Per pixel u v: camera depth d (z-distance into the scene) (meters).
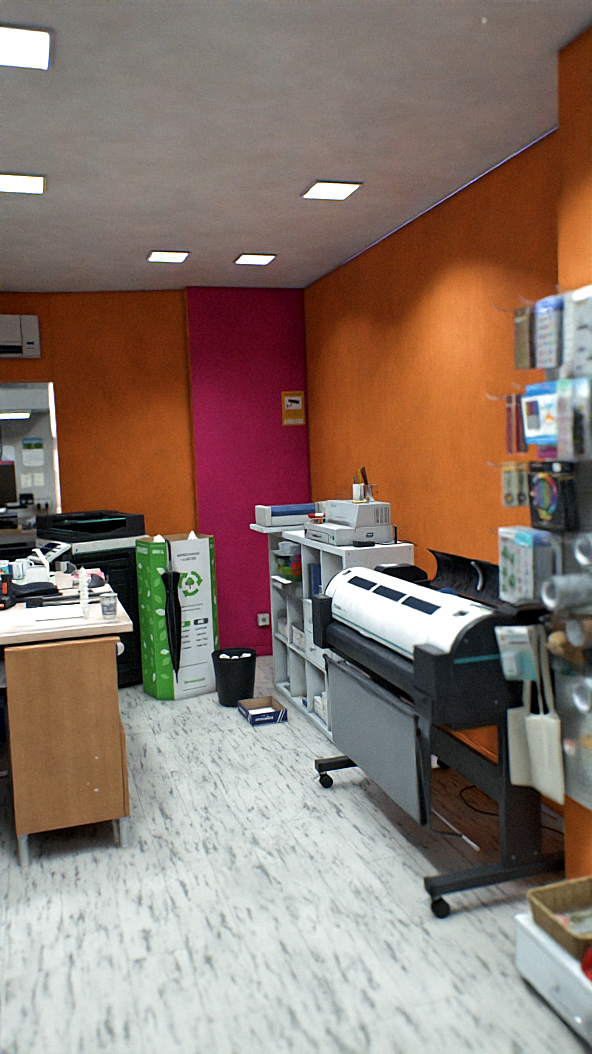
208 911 3.013
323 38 2.573
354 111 3.134
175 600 5.436
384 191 4.128
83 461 6.435
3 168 3.604
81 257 5.244
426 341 4.590
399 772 3.183
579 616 2.548
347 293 5.655
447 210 4.280
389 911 2.966
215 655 5.507
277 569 5.654
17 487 8.917
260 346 6.460
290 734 4.811
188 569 5.558
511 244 3.747
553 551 2.690
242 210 4.351
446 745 3.590
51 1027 2.452
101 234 4.718
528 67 2.838
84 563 5.637
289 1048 2.323
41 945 2.856
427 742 3.058
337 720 3.830
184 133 3.280
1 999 2.588
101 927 2.944
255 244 5.077
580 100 2.637
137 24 2.449
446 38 2.609
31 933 2.929
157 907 3.054
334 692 3.835
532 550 2.640
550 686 2.797
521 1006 2.458
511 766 2.924
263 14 2.420
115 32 2.491
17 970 2.726
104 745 3.441
